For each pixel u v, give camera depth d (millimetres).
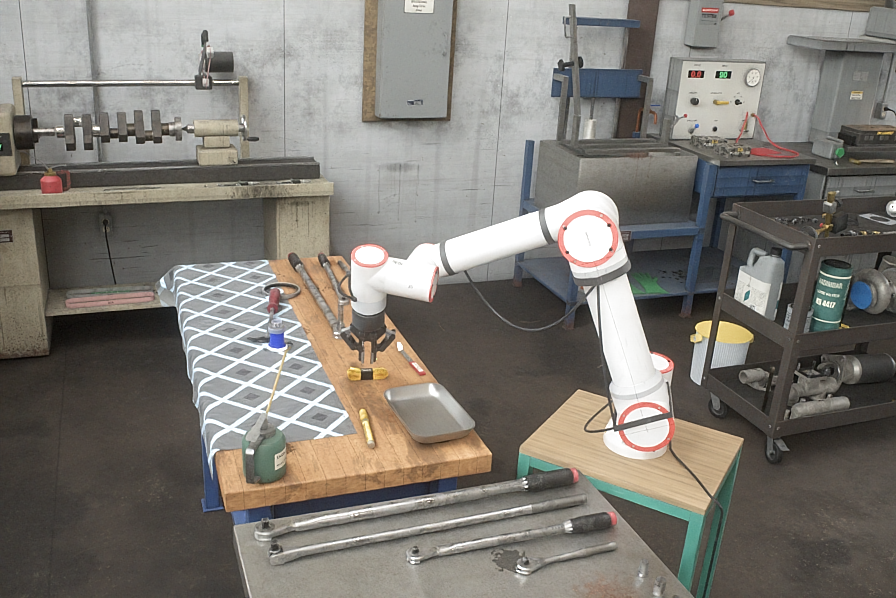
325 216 4208
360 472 1721
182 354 4107
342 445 1811
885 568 2877
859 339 3377
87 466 3187
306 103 4504
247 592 1387
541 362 4248
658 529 3028
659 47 5099
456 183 4968
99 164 3970
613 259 1699
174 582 2635
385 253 1879
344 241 4860
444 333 4509
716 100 4978
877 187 5078
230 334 2291
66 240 4334
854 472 3443
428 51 4477
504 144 4982
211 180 4043
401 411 1942
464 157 4926
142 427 3469
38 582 2591
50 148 4150
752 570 2840
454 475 1800
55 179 3689
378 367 2162
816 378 3619
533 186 5148
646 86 5130
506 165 5036
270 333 2206
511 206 5146
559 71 4753
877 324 3379
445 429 1879
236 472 1695
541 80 4916
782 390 3325
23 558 2687
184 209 4485
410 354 2242
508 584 1434
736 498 3231
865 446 3642
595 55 4975
